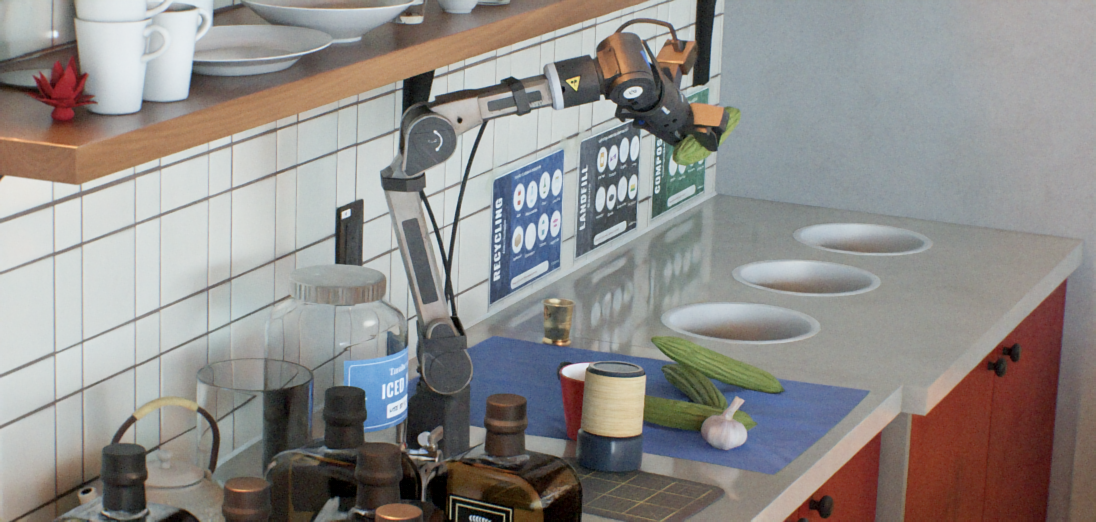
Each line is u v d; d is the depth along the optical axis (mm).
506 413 2808
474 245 3931
